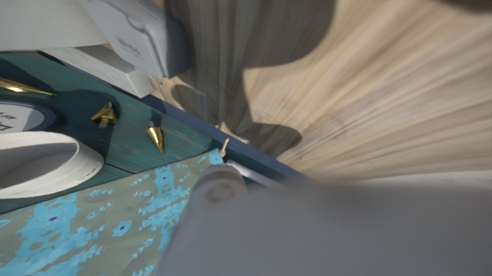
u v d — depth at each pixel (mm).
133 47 172
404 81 152
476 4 116
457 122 170
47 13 198
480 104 154
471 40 126
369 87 164
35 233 228
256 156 1419
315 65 164
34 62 354
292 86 195
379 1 120
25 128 279
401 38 131
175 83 285
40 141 247
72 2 207
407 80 151
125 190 272
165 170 310
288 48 161
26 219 232
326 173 344
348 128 217
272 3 139
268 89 213
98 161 270
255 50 176
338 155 275
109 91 370
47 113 298
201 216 90
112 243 237
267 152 371
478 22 120
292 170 1496
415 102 164
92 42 233
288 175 1437
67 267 220
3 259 216
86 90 354
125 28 156
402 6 120
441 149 199
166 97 339
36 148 254
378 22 128
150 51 167
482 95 149
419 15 121
